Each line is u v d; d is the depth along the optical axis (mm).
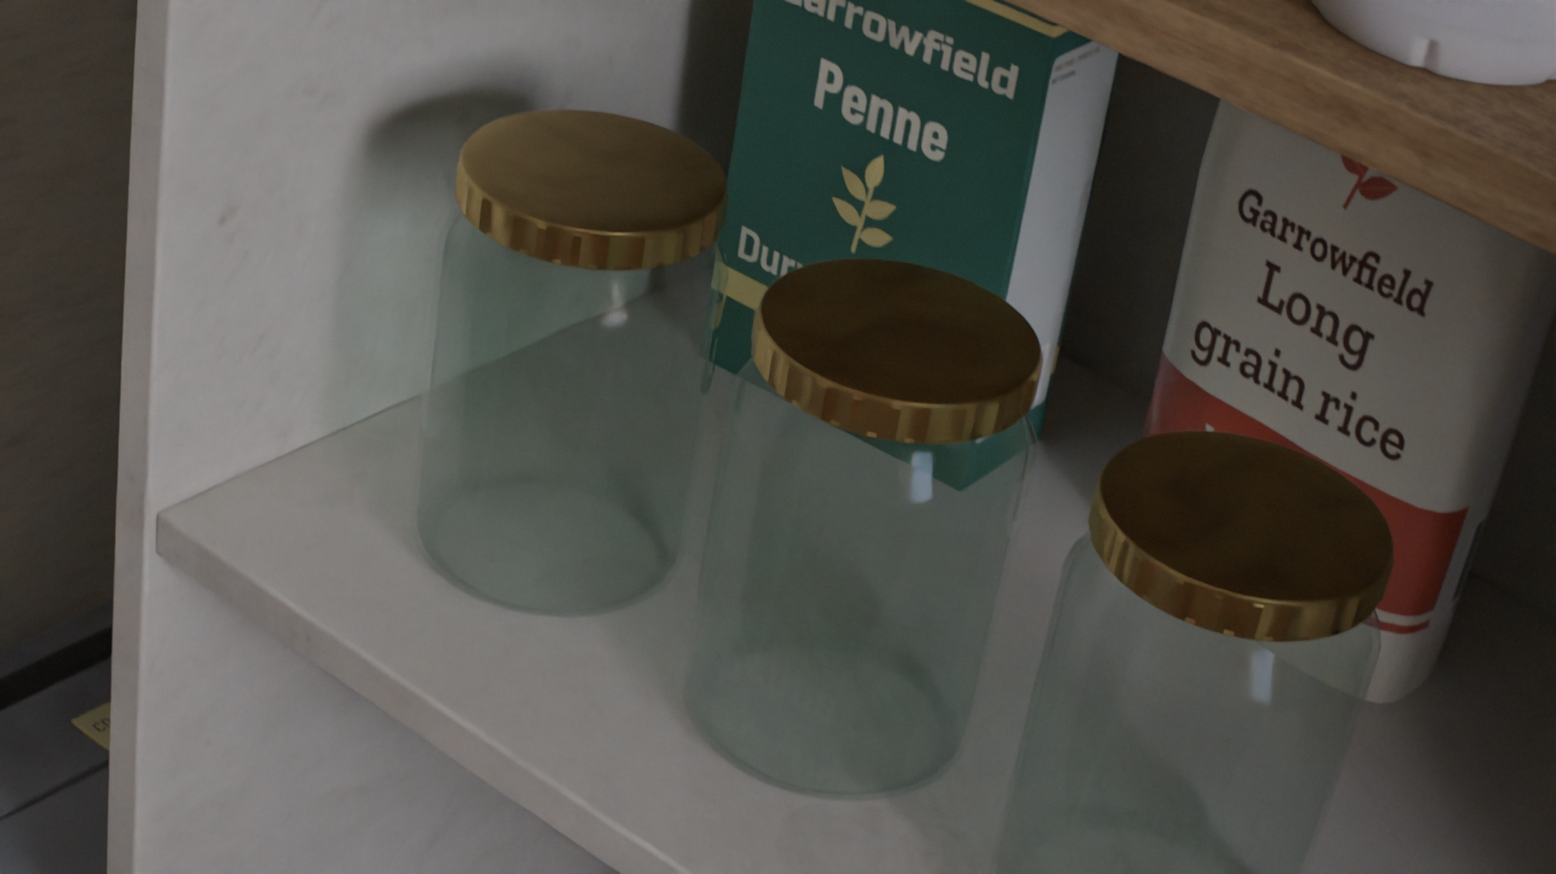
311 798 1197
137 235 993
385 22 1024
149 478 1035
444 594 1020
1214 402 1025
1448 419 954
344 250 1062
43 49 1279
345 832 1227
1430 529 976
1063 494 1118
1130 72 1144
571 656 996
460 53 1063
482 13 1062
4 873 1254
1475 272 932
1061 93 1038
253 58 981
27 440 1380
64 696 1371
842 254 1111
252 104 991
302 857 1210
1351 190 962
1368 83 656
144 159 977
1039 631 1036
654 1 1138
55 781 1308
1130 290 1178
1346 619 805
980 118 1047
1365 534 827
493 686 977
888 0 1056
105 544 1455
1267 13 686
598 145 990
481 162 970
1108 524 823
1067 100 1044
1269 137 985
